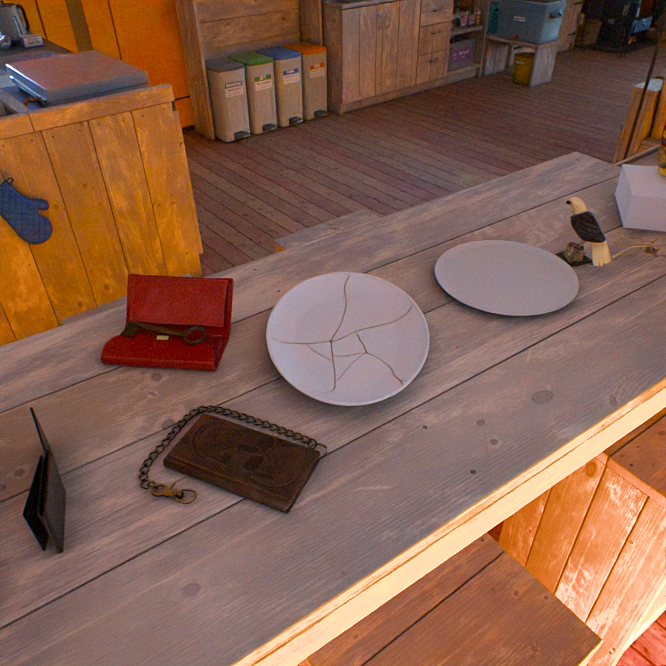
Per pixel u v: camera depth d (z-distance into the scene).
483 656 0.922
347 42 5.035
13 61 3.463
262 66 4.747
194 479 0.778
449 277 1.139
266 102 4.932
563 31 6.991
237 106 4.779
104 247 2.801
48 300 2.748
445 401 0.885
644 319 1.039
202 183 4.239
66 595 0.654
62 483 0.773
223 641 0.611
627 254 1.214
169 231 2.983
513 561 1.049
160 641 0.612
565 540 1.457
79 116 2.454
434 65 5.810
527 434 0.830
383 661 0.919
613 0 7.264
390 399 0.891
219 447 0.801
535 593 1.002
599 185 1.490
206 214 3.841
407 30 5.388
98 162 2.598
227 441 0.809
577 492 1.359
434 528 0.713
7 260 2.545
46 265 2.664
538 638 0.943
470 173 4.296
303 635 0.652
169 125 2.721
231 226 3.703
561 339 0.999
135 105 2.579
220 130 4.892
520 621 0.965
